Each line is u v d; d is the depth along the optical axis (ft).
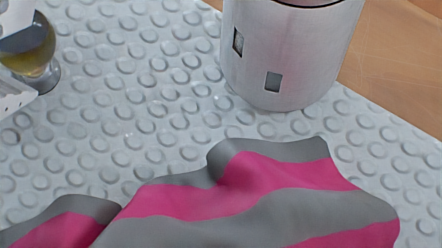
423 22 1.398
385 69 1.372
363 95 1.359
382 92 1.361
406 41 1.387
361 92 1.360
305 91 1.270
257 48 1.164
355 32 1.389
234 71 1.280
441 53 1.383
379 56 1.378
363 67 1.372
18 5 1.056
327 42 1.136
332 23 1.087
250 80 1.261
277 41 1.124
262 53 1.169
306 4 1.029
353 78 1.366
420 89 1.364
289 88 1.250
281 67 1.189
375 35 1.389
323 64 1.202
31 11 1.084
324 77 1.255
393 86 1.364
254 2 1.067
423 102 1.358
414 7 1.409
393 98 1.359
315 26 1.081
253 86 1.273
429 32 1.393
